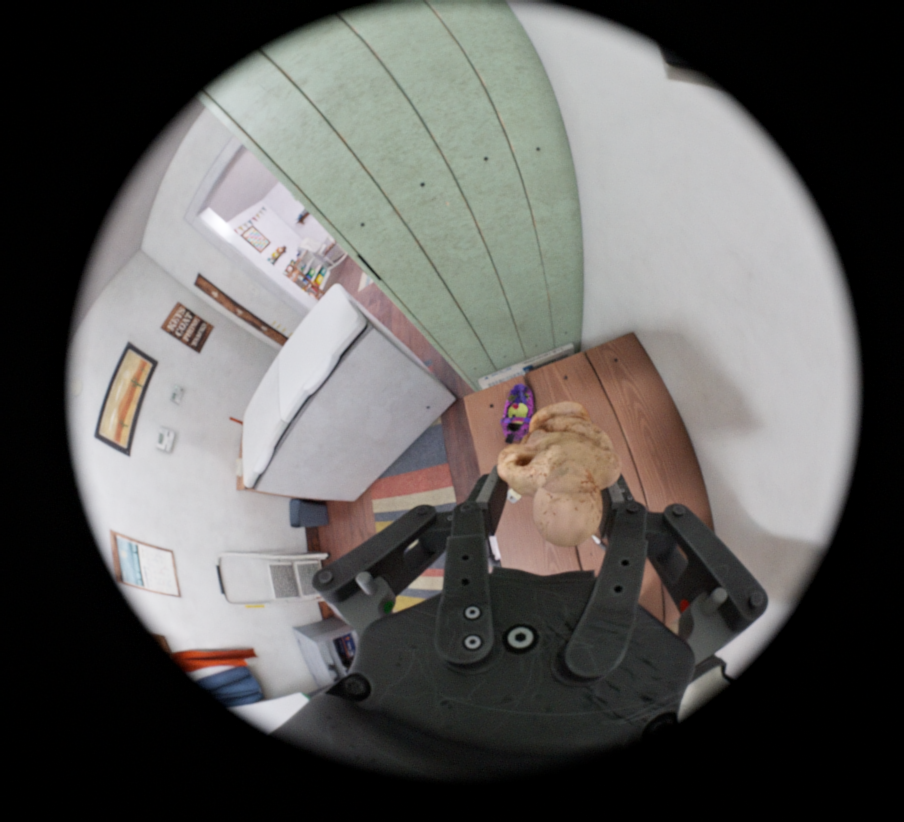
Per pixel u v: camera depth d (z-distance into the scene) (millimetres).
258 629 450
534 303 589
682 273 185
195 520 551
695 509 217
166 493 415
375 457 1288
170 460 530
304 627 753
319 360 745
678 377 282
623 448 327
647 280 273
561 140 209
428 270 446
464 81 111
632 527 52
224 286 991
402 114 155
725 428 174
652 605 172
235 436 1127
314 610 965
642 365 363
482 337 679
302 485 1009
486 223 370
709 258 124
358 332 765
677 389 293
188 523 488
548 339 748
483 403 472
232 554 671
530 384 448
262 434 781
